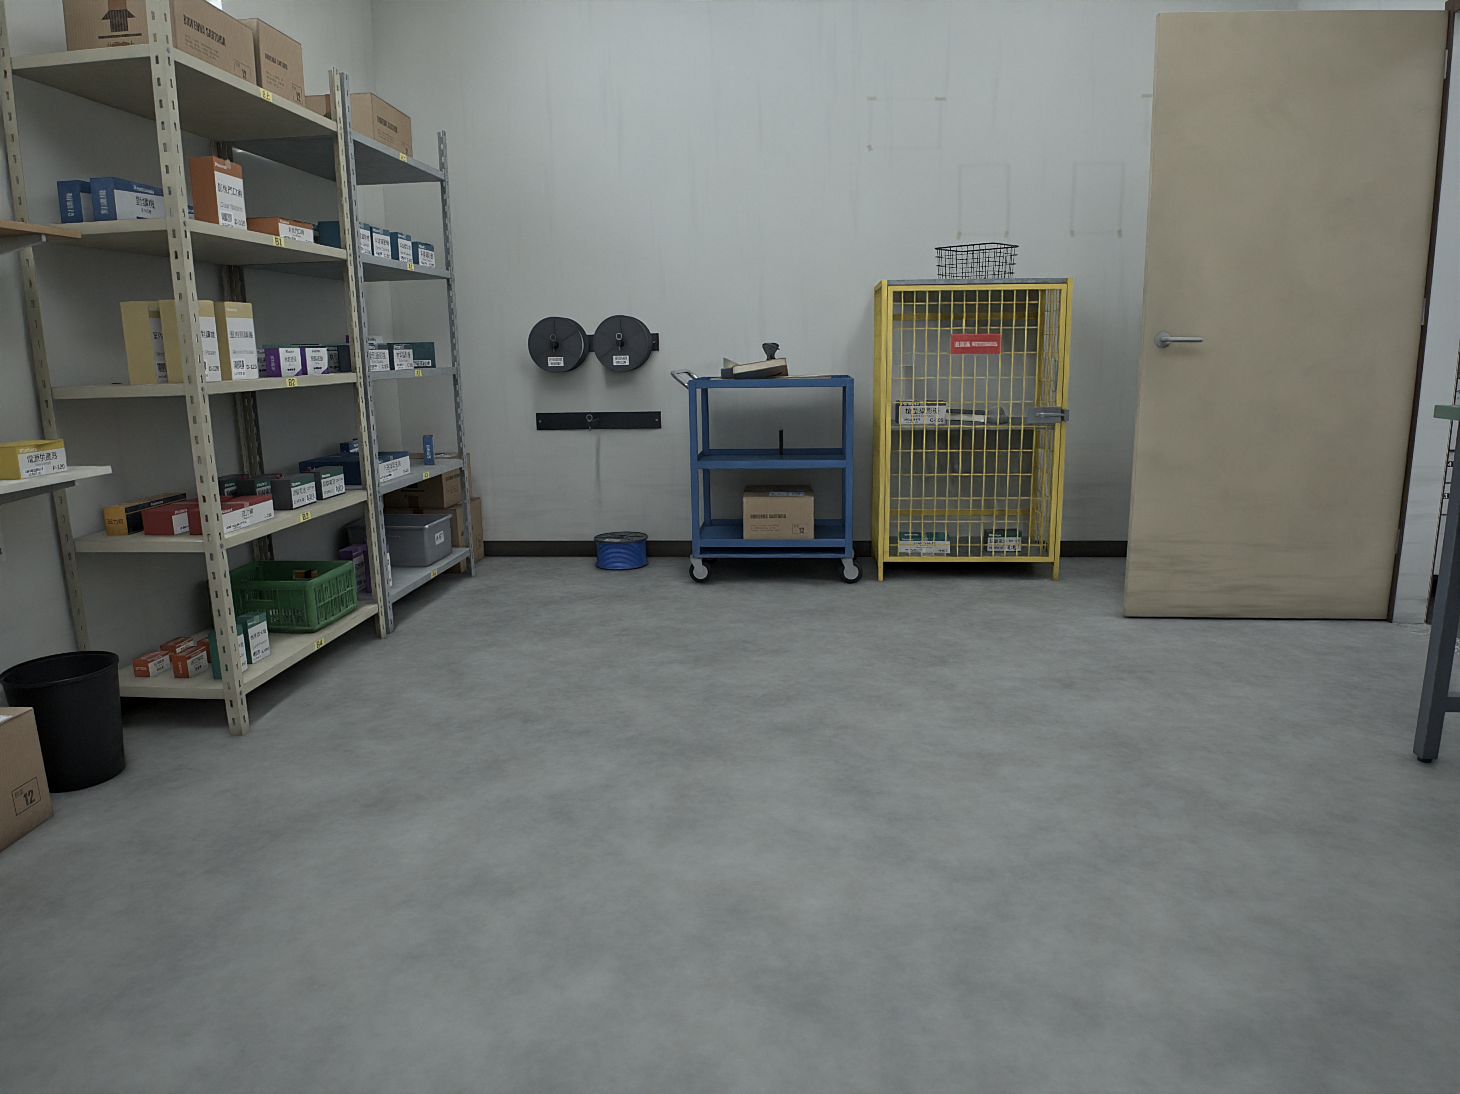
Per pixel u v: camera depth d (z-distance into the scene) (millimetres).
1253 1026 1355
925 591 3874
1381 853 1810
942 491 4439
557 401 4489
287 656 2737
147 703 2727
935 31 4032
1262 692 2683
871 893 1734
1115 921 1627
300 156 3334
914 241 4219
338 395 3955
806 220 4236
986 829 1957
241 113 2707
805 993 1463
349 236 3076
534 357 4291
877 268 4256
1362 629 3249
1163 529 3360
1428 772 2148
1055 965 1514
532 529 4627
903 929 1623
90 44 2291
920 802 2081
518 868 1836
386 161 3479
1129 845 1877
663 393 4444
